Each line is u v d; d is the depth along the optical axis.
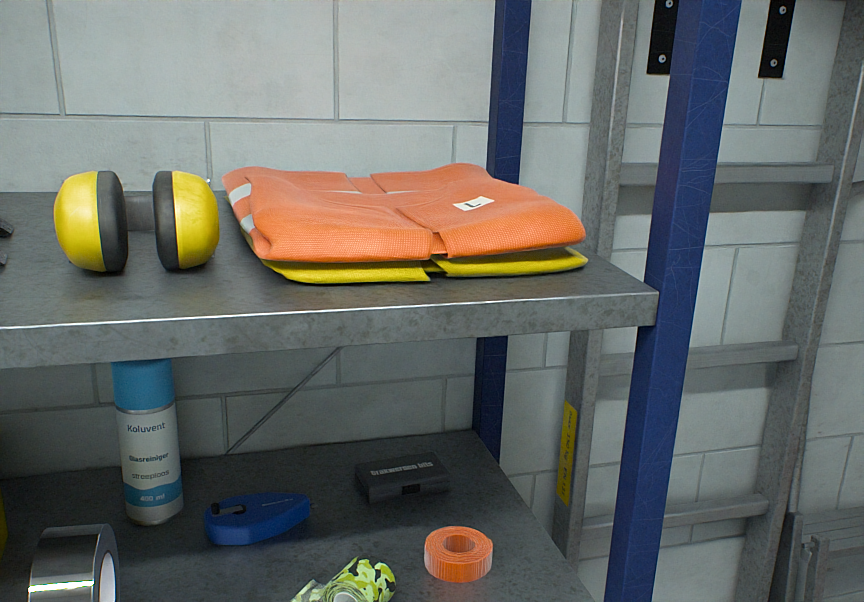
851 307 1.475
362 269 0.730
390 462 1.139
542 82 1.161
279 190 0.836
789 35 1.249
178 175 0.713
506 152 1.138
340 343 0.684
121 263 0.707
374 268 0.733
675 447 1.461
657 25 1.179
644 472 0.828
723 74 0.705
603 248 1.180
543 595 0.936
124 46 0.989
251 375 1.177
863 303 1.480
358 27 1.062
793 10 1.237
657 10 1.172
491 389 1.259
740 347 1.348
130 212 0.846
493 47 1.115
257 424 1.195
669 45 1.195
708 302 1.377
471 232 0.751
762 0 1.221
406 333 0.699
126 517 1.032
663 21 1.180
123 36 0.986
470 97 1.137
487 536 1.035
